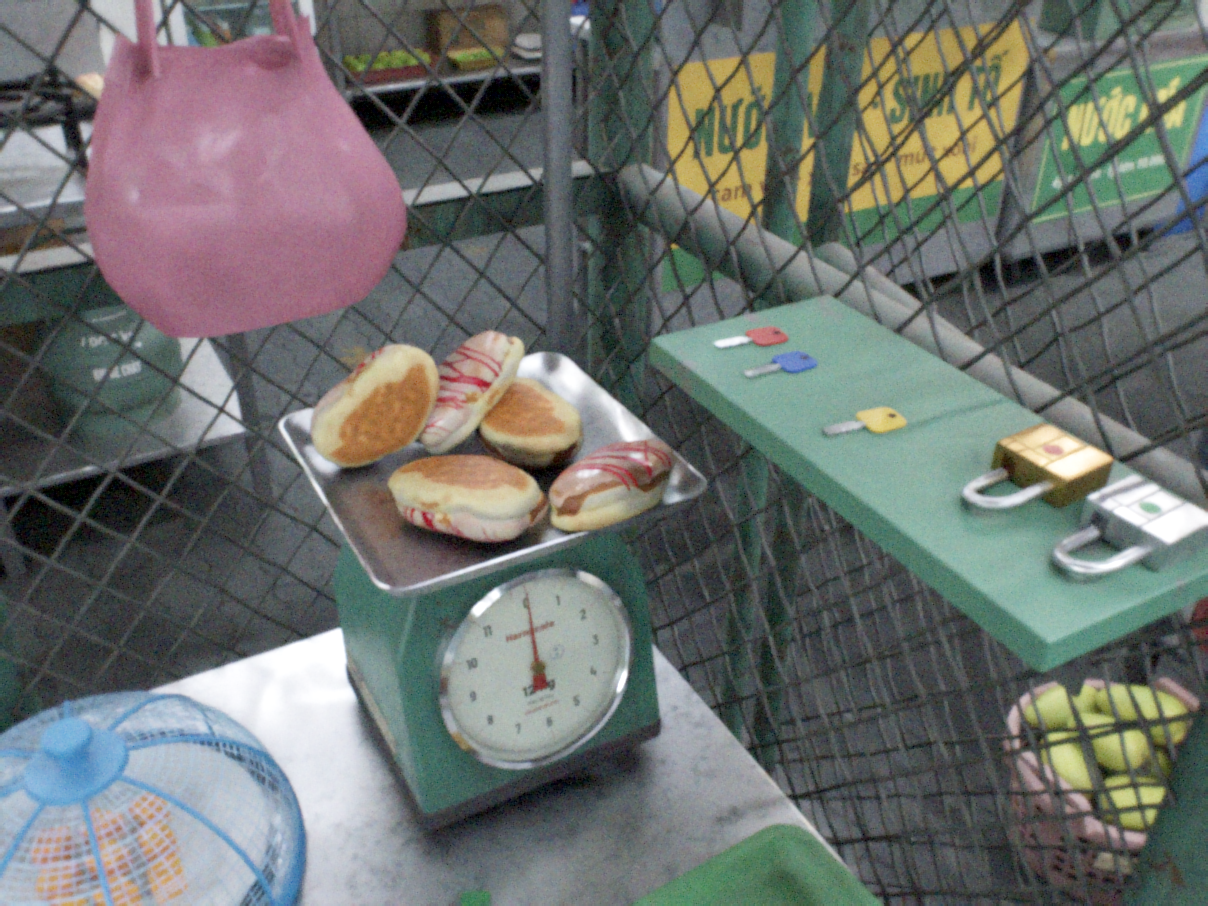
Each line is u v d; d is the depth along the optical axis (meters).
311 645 1.110
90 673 2.189
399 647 0.845
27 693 1.017
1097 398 3.131
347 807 0.943
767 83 2.926
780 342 0.739
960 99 3.283
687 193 1.001
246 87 0.768
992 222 3.602
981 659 2.238
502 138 5.131
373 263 0.863
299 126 0.797
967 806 1.929
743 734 2.065
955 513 0.578
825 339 0.746
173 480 0.987
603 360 1.166
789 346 0.737
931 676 2.196
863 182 0.759
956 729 2.079
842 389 0.688
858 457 0.623
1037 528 0.568
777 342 0.738
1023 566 0.542
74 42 2.754
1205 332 0.725
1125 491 0.564
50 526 2.594
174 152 0.757
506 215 1.032
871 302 0.776
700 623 2.323
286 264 0.823
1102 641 0.520
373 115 5.429
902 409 0.668
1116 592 0.525
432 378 0.855
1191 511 0.550
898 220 0.735
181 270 0.786
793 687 2.168
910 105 0.699
